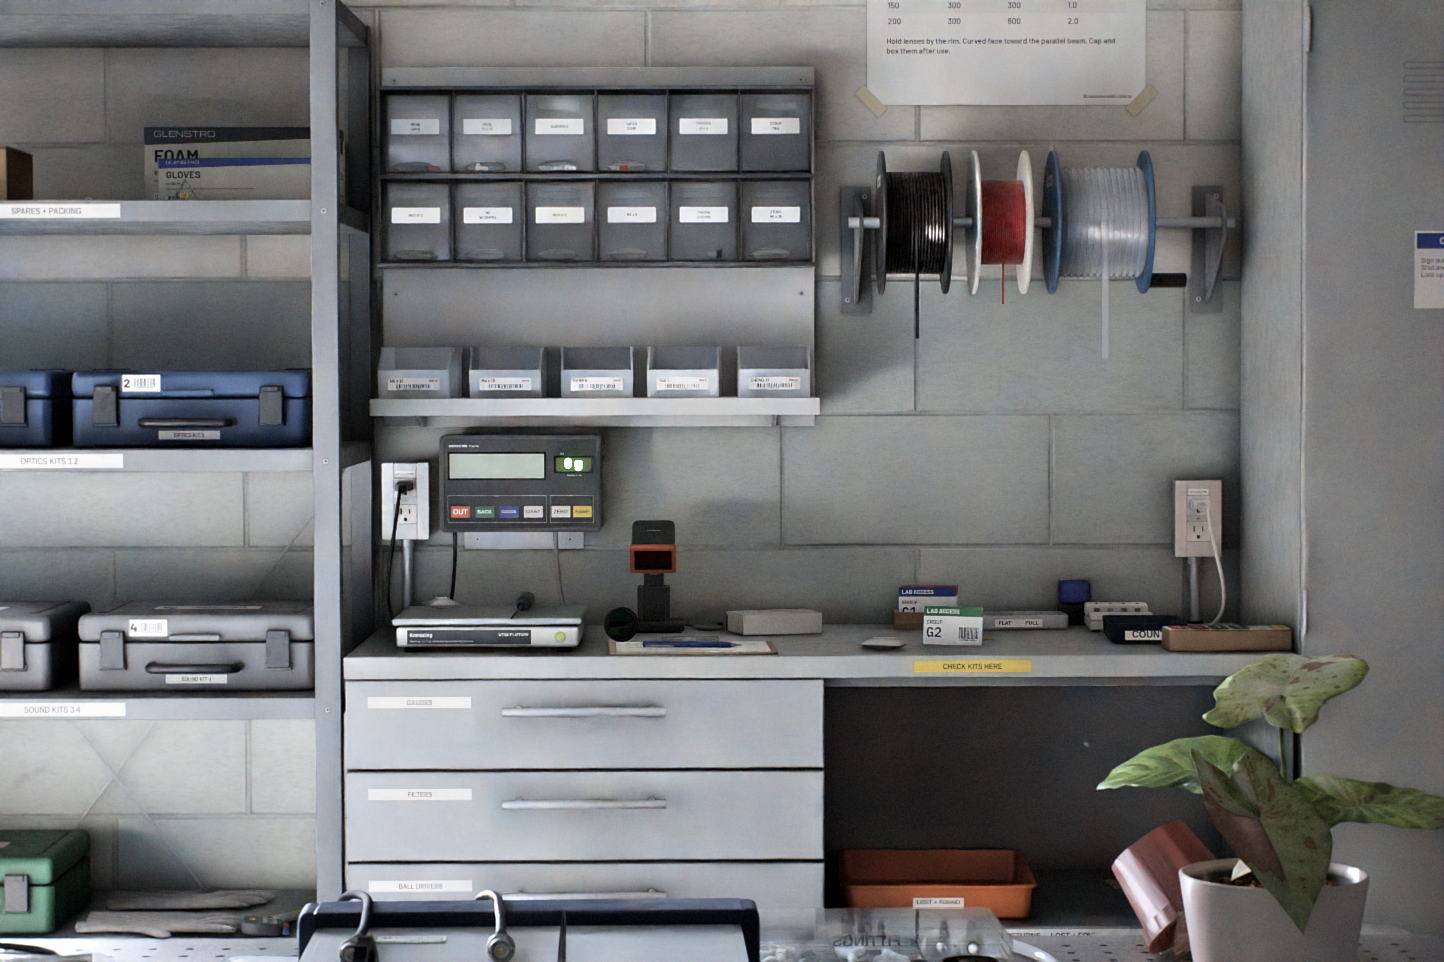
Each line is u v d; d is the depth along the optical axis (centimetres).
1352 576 414.0
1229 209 460.0
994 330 460.4
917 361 460.5
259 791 462.4
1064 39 458.6
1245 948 174.1
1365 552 413.9
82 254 459.0
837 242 459.7
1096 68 458.8
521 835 413.1
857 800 461.7
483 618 416.7
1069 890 444.5
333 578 415.6
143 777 462.2
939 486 461.3
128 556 460.9
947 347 460.5
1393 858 415.6
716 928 161.6
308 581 461.2
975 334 460.4
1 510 460.4
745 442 460.8
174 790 462.3
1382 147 411.7
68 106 458.1
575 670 411.9
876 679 414.8
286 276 459.4
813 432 460.8
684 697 412.5
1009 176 459.5
